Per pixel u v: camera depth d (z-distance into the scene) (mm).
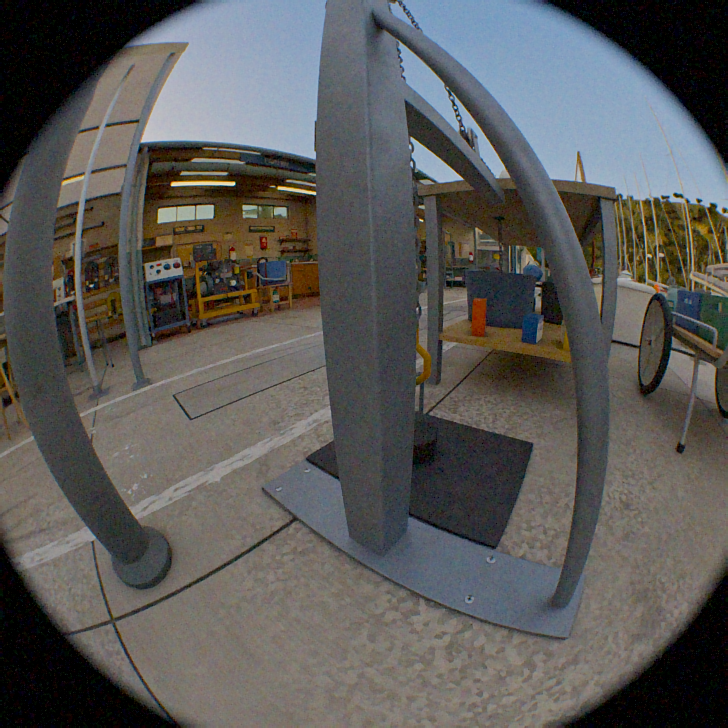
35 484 268
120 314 3353
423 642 227
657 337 707
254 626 239
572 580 195
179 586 268
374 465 317
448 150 382
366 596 318
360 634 248
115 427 748
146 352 2038
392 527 383
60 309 1189
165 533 377
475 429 761
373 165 201
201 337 2446
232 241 5042
